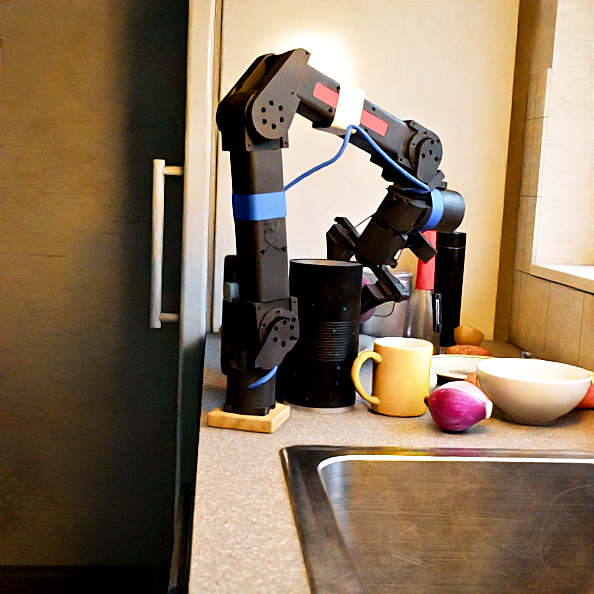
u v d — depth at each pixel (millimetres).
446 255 1678
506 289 1842
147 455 2489
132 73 2336
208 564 690
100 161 2362
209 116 1692
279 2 1671
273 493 855
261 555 711
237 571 680
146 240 2402
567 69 1631
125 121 2352
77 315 2416
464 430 1112
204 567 685
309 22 1681
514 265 1774
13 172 2347
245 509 810
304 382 1165
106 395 2455
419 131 1157
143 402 2467
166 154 2374
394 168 1192
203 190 1709
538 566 1005
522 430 1124
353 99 1091
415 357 1145
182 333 1748
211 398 1218
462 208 1215
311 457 966
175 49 2337
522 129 1777
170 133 2367
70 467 2476
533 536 1002
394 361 1147
